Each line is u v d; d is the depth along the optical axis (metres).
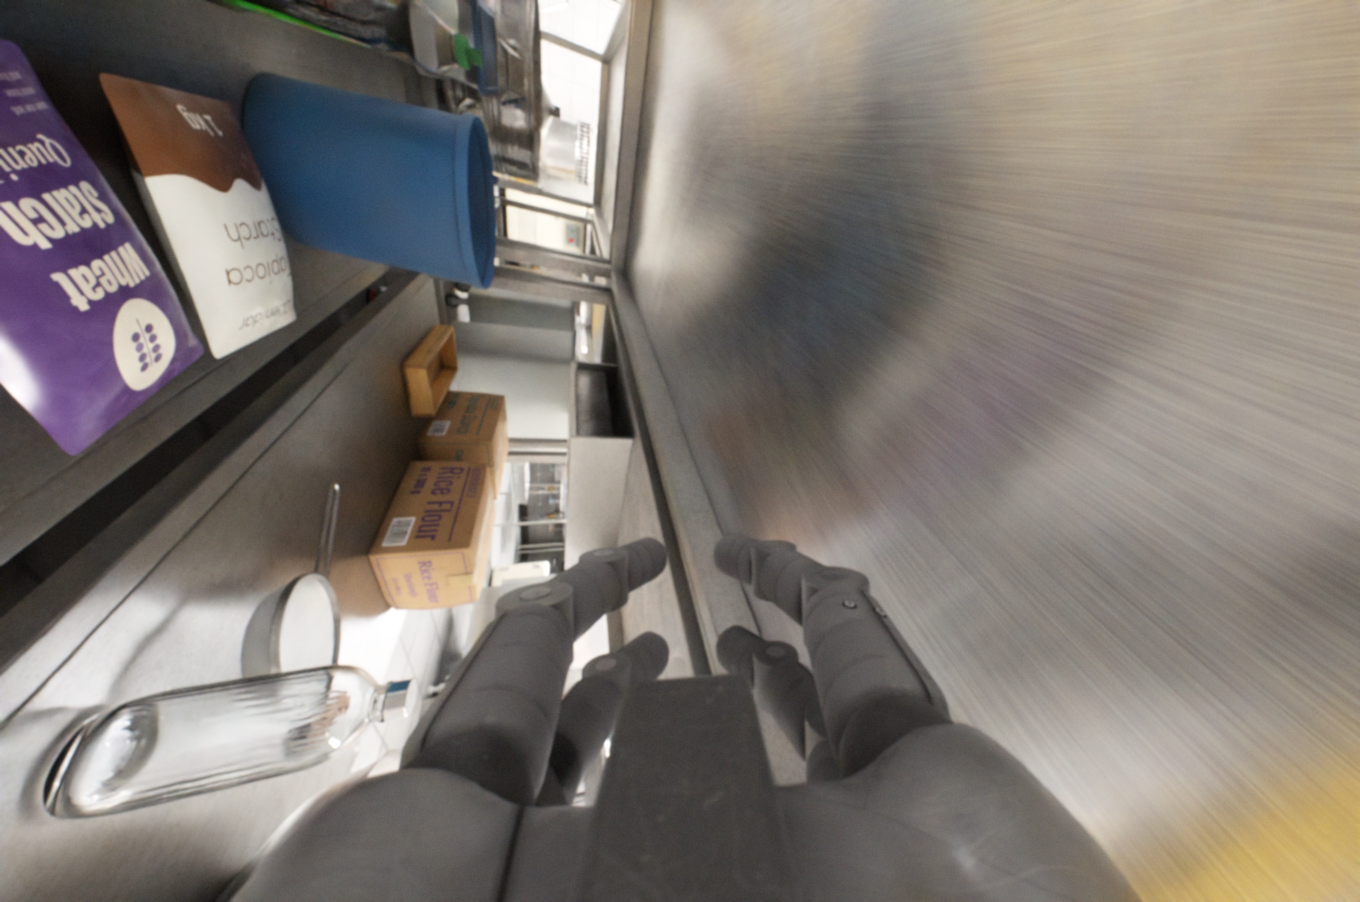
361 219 0.550
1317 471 0.100
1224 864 0.112
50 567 0.488
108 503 0.549
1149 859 0.126
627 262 1.252
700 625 0.431
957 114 0.196
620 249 1.271
